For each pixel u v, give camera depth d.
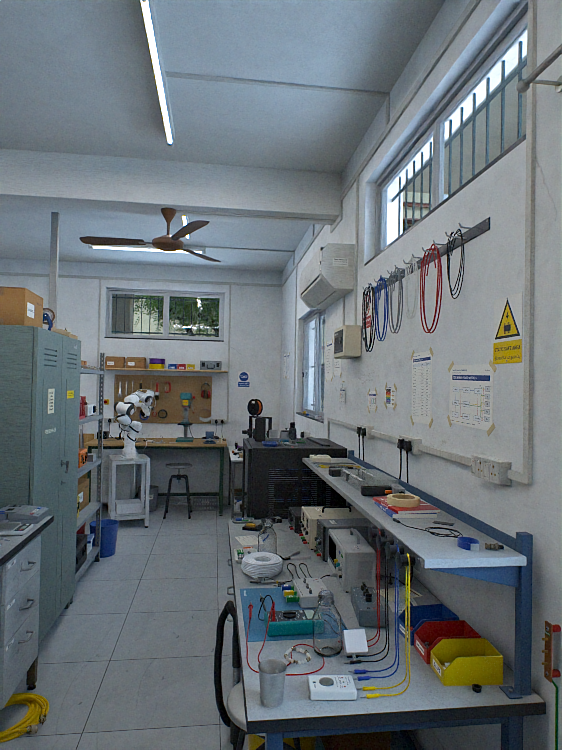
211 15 2.109
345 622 1.711
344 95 2.669
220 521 5.814
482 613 1.633
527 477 1.392
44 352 2.810
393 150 2.625
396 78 2.513
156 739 2.232
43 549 2.858
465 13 1.804
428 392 2.079
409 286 2.311
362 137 3.113
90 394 6.474
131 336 6.627
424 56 2.197
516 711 1.283
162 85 2.488
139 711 2.420
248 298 6.747
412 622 1.671
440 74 2.032
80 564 3.929
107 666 2.799
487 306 1.643
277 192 3.576
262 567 2.078
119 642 3.060
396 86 2.539
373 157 2.893
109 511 5.619
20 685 2.609
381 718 1.239
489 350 1.625
